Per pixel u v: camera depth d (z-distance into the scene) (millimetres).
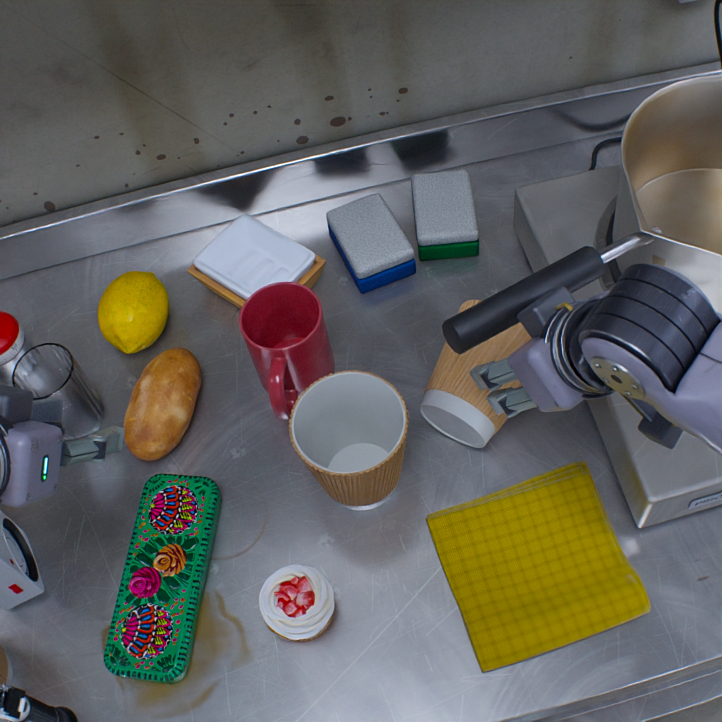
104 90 876
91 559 820
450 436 845
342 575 784
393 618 756
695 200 857
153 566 782
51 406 704
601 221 870
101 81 866
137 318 900
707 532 761
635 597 715
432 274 960
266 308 876
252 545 810
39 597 804
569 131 1029
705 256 685
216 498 816
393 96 964
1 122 877
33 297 1014
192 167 989
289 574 741
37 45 813
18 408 580
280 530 816
